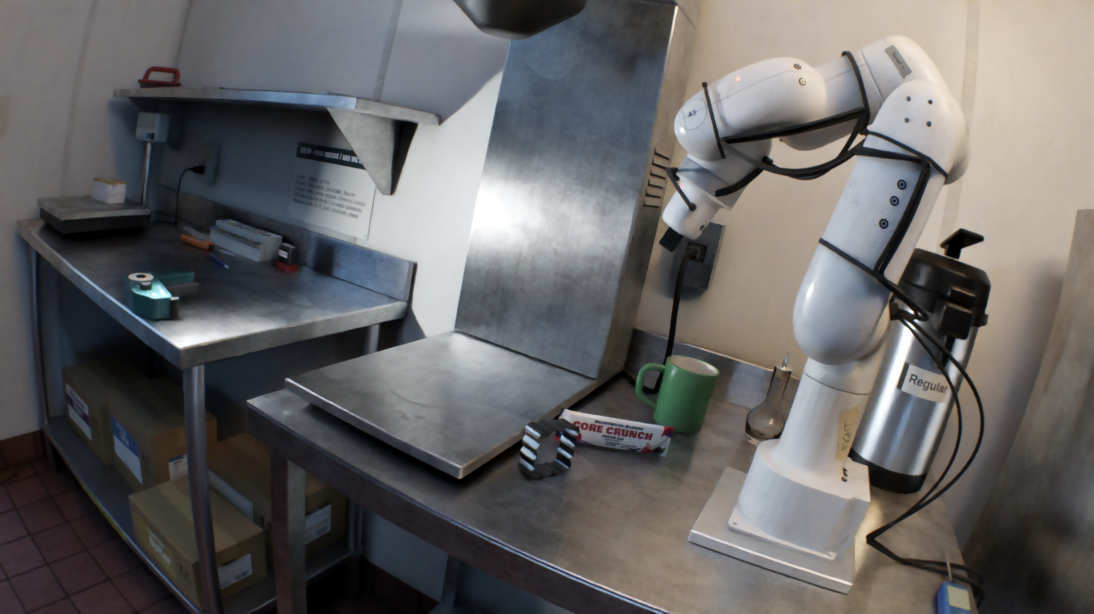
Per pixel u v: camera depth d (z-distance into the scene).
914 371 0.733
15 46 1.105
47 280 1.482
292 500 0.724
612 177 0.880
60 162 1.418
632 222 0.877
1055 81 0.691
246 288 1.169
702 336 1.066
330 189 1.407
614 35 0.846
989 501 0.727
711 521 0.600
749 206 0.999
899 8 0.815
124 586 1.210
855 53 0.515
